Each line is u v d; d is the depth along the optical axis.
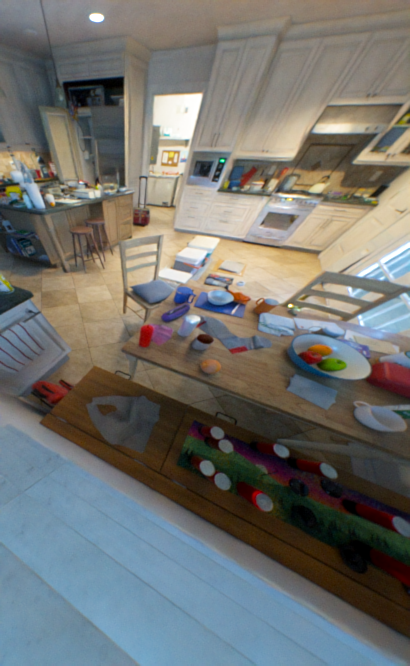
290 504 0.646
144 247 3.322
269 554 0.566
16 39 2.239
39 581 0.096
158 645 0.107
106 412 0.856
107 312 2.010
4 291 0.801
